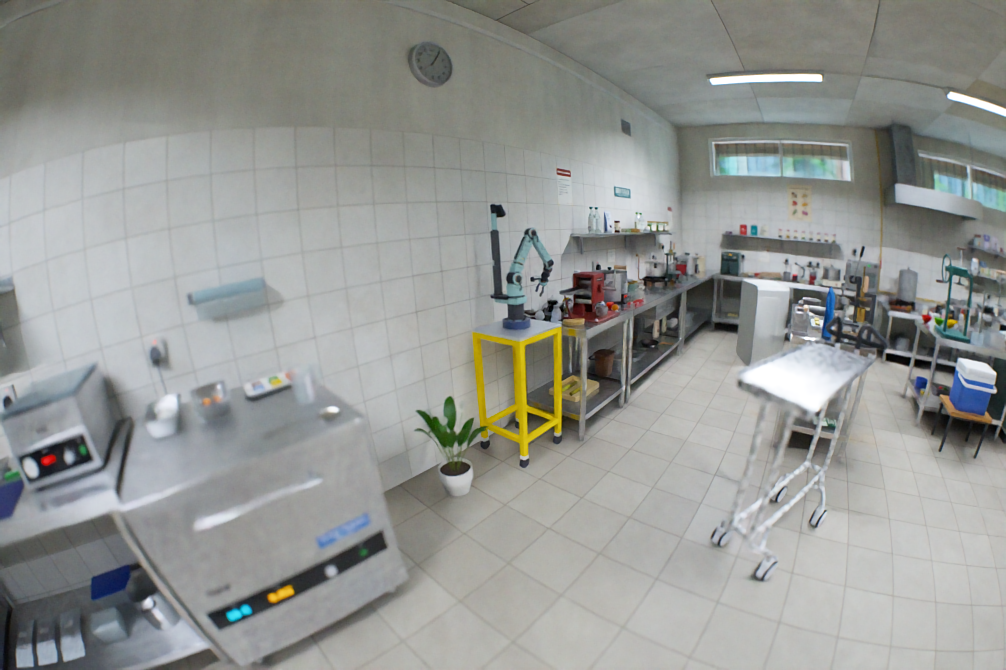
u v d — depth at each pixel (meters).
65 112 0.563
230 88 1.111
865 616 0.714
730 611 1.050
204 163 1.129
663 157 4.438
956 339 1.391
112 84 0.696
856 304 1.910
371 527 1.147
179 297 1.161
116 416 0.974
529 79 2.407
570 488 2.019
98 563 0.810
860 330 1.161
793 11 1.295
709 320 5.272
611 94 3.254
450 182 2.082
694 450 2.214
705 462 2.069
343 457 1.048
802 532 1.315
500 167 2.348
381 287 1.879
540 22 2.106
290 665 0.910
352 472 1.076
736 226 4.624
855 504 1.334
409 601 1.305
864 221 3.224
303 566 0.968
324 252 1.622
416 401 2.148
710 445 2.236
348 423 1.041
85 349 0.856
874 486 1.390
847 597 0.853
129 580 0.739
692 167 4.837
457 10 1.835
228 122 1.155
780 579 1.109
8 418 0.386
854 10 0.947
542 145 2.619
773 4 1.313
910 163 2.276
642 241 4.133
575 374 3.152
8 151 0.375
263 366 1.480
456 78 1.959
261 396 1.241
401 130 1.785
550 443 2.505
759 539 1.374
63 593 0.571
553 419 2.414
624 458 2.245
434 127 1.928
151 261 1.046
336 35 1.379
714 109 3.703
